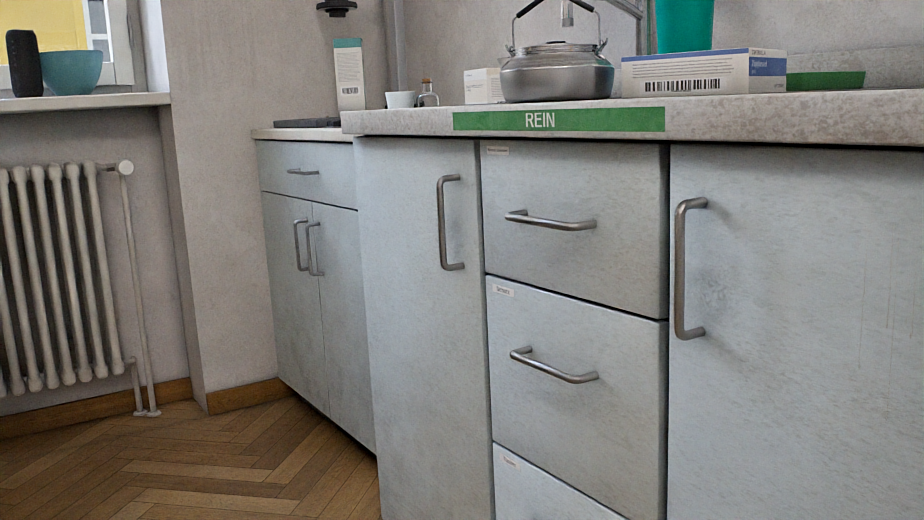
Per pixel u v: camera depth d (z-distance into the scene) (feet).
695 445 2.602
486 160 3.409
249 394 8.019
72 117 7.396
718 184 2.364
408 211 4.094
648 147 2.587
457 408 3.959
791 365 2.235
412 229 4.086
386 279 4.442
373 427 6.107
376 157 4.322
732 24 4.611
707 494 2.586
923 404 1.916
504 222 3.363
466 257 3.670
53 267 7.074
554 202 3.052
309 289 6.872
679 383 2.624
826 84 3.371
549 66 3.118
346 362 6.385
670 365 2.648
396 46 7.400
